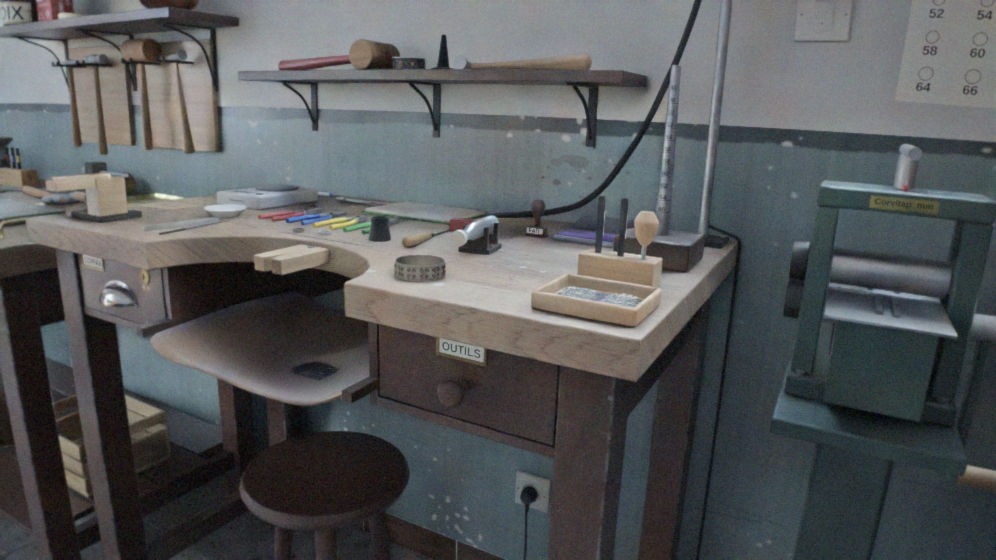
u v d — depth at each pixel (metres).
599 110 1.207
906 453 0.675
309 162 1.576
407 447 1.618
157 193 1.891
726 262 1.043
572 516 0.738
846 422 0.728
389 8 1.377
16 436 1.309
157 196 1.812
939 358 0.725
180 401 2.057
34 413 1.292
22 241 1.221
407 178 1.447
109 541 1.306
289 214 1.240
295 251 0.978
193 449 1.782
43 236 1.118
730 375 1.192
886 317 0.688
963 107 0.936
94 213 1.114
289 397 0.905
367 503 1.054
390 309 0.763
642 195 1.202
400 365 0.822
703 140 1.129
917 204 0.703
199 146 1.735
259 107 1.619
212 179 1.759
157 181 1.879
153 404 2.036
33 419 1.292
